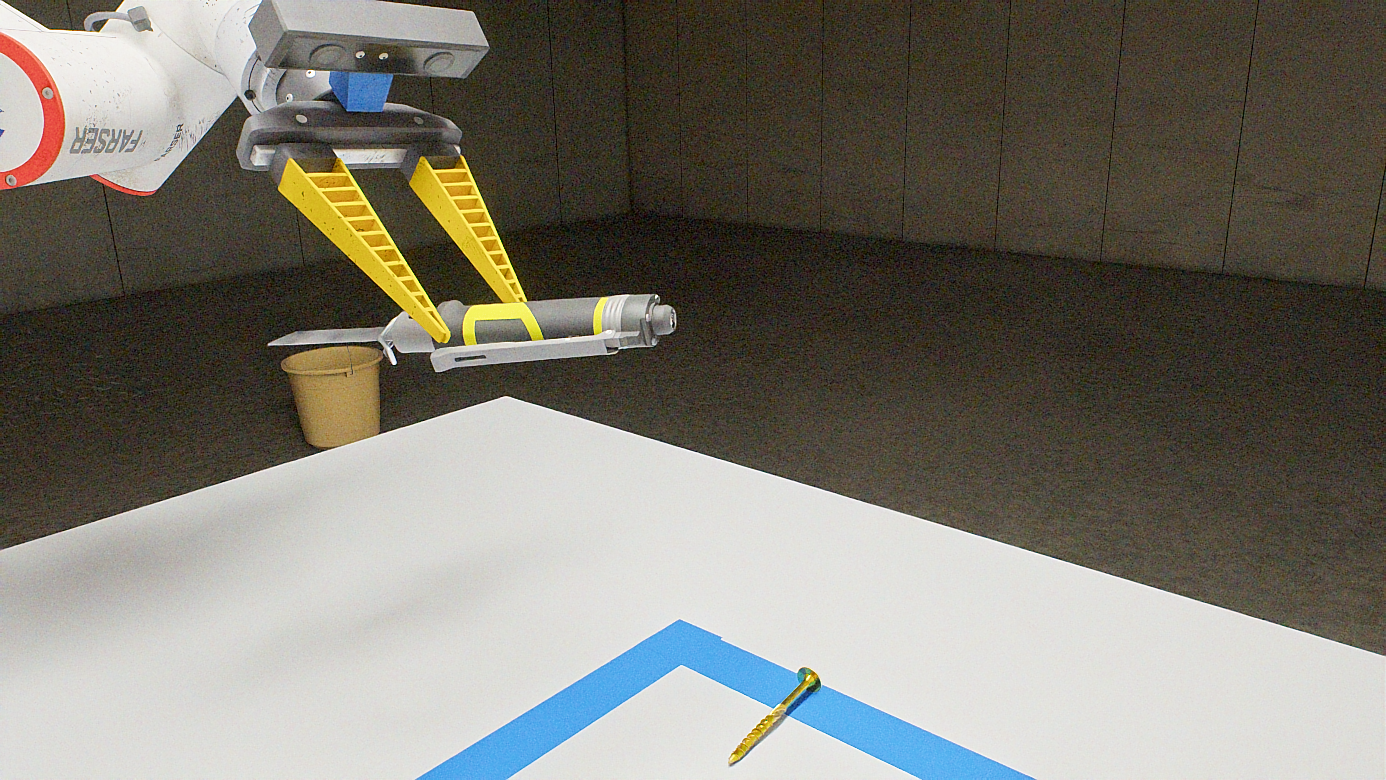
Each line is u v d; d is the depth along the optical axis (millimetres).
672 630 698
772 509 886
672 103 7426
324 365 3194
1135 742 573
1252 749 565
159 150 623
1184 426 3098
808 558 796
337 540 846
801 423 3202
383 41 532
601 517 878
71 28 4952
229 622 722
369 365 3016
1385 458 2819
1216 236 5208
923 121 6137
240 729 603
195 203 5531
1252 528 2421
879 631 692
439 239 6720
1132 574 2219
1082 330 4220
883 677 640
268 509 910
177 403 3545
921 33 6010
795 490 924
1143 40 5215
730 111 7090
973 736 582
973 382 3570
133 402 3568
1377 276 4785
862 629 694
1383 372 3574
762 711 609
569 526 862
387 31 535
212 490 955
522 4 6865
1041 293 4905
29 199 4953
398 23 542
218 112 650
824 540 826
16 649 694
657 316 505
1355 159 4732
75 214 5113
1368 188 4726
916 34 6033
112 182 639
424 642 691
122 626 720
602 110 7562
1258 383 3487
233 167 5646
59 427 3327
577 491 933
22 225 4951
